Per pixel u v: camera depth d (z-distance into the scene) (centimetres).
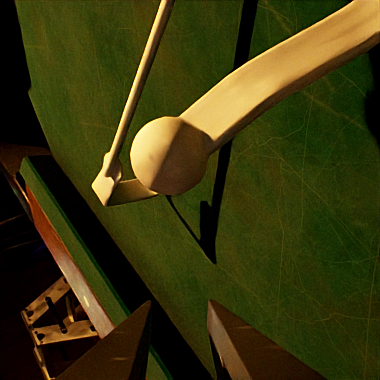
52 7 39.5
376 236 18.1
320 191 19.9
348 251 19.8
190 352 40.3
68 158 52.7
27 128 70.3
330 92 17.5
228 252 28.7
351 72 16.4
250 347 11.4
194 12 22.9
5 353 305.8
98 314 49.1
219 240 29.2
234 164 24.7
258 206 24.2
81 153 47.7
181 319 40.2
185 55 24.9
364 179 17.6
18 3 47.3
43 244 374.6
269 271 25.6
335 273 21.0
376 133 16.4
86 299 51.6
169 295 40.6
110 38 32.0
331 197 19.5
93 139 42.8
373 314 19.9
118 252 47.7
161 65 27.5
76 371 10.2
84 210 51.2
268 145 21.7
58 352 308.9
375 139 16.6
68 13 36.9
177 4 23.9
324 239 20.8
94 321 52.5
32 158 54.9
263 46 19.7
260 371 10.3
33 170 52.8
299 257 22.8
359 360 21.8
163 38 26.2
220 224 28.3
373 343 20.5
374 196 17.5
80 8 34.5
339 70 16.8
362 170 17.6
